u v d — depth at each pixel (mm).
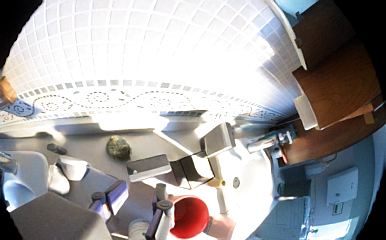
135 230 152
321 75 99
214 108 298
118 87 150
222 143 277
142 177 160
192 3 58
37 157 105
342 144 218
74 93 116
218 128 297
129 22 64
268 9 51
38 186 82
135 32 78
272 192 470
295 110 455
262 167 553
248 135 537
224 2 56
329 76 81
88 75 103
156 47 106
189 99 235
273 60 138
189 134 377
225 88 216
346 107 59
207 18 77
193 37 101
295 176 1308
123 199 104
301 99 176
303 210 713
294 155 535
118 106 196
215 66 154
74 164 141
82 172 158
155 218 63
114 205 81
